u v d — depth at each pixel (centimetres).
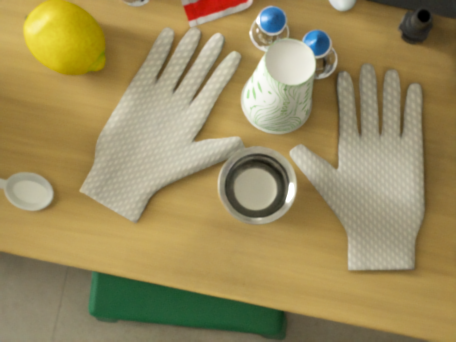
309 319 193.6
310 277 120.6
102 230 120.8
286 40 112.1
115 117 120.9
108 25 122.8
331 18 123.1
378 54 122.8
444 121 122.3
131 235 120.8
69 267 194.0
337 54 122.8
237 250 120.8
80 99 122.1
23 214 120.9
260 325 147.9
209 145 120.7
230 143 120.6
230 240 120.9
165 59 121.9
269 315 148.0
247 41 122.8
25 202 120.5
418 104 121.4
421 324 120.3
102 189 119.8
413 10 123.3
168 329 193.2
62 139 121.6
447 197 121.6
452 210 121.4
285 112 115.6
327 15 123.2
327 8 123.2
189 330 193.2
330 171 120.7
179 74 121.6
